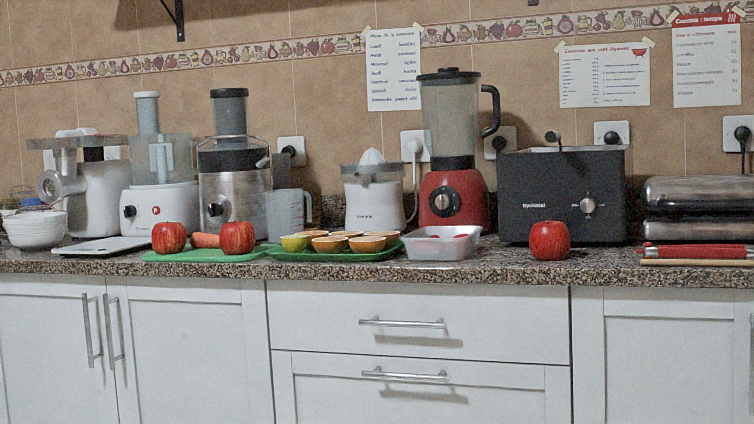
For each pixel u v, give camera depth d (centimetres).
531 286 141.9
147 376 175.5
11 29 251.6
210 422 171.0
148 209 201.1
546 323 141.7
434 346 149.8
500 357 145.5
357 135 213.9
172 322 171.3
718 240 156.8
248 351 164.4
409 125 208.4
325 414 160.7
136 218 202.6
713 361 133.1
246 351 164.6
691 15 181.0
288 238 160.7
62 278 179.8
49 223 191.1
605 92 189.9
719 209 143.6
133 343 175.5
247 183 187.3
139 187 203.2
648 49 185.2
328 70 214.6
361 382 157.0
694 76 182.4
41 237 190.7
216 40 225.6
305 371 160.3
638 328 136.9
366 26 209.3
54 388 185.8
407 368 152.3
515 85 197.4
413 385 153.1
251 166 187.8
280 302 160.4
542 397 144.4
